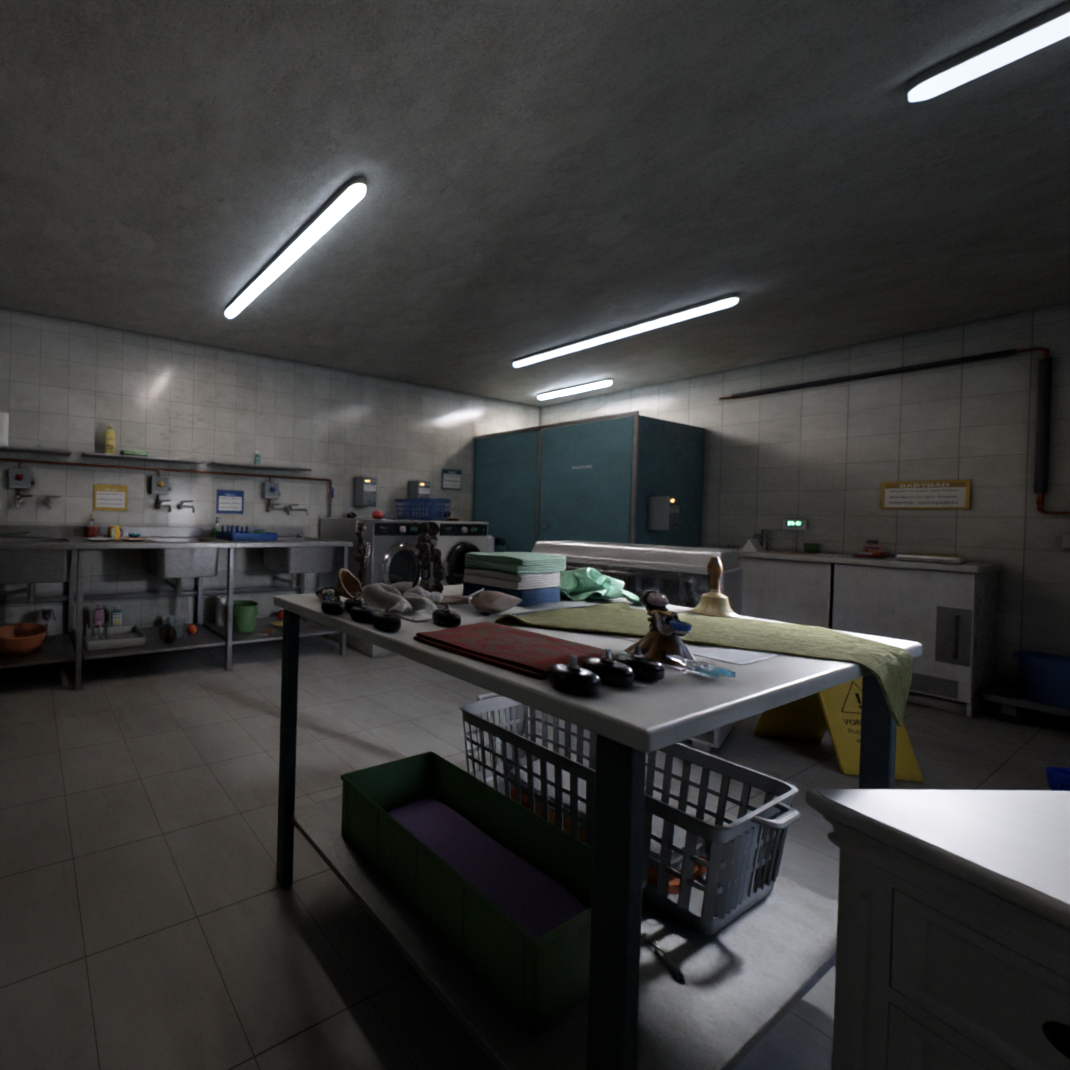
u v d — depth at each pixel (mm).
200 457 3370
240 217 1899
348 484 3925
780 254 2065
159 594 3205
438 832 1052
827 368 3170
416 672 2877
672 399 3933
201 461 3197
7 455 2848
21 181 1720
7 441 2748
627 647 807
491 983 755
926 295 2395
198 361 3351
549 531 3878
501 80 1277
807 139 1447
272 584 3636
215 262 2246
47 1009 893
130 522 3168
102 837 1364
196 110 1397
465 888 803
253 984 950
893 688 766
